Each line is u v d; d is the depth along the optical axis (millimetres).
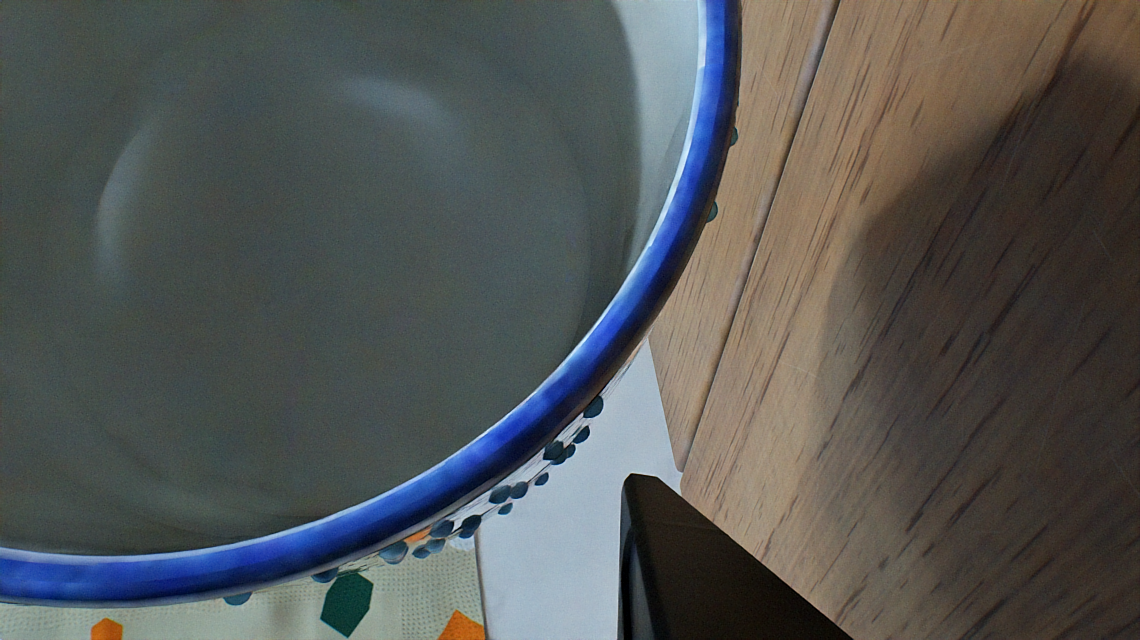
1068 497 122
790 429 219
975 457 143
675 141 87
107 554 73
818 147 195
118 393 137
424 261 151
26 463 106
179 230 149
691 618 85
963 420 146
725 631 84
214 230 150
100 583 66
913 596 165
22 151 131
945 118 147
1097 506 117
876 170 170
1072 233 119
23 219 132
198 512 123
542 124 145
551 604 303
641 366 362
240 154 152
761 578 94
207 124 150
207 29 144
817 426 203
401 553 74
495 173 151
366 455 140
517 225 149
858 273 179
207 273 149
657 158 100
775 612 88
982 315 139
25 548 71
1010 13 129
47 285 135
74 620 289
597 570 311
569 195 144
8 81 125
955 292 146
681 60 88
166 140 148
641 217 107
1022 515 132
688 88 83
